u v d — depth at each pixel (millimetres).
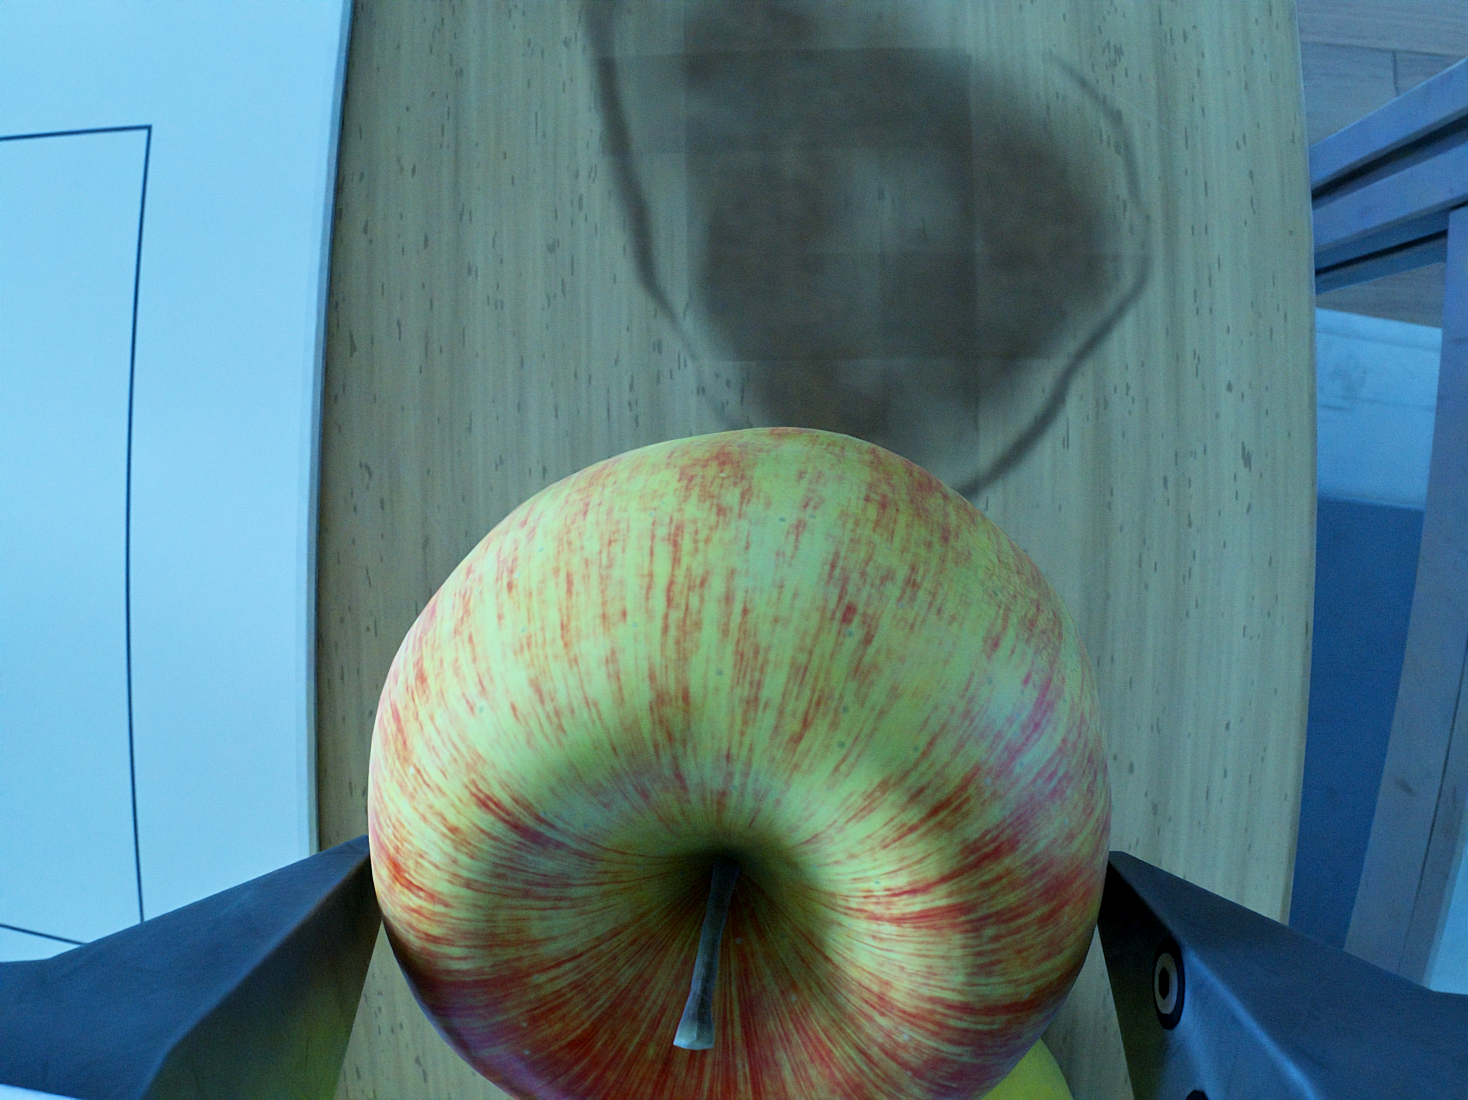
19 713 207
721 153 191
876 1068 100
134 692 204
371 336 200
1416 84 866
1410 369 748
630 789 96
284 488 198
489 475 200
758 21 189
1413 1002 81
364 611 204
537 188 195
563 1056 104
